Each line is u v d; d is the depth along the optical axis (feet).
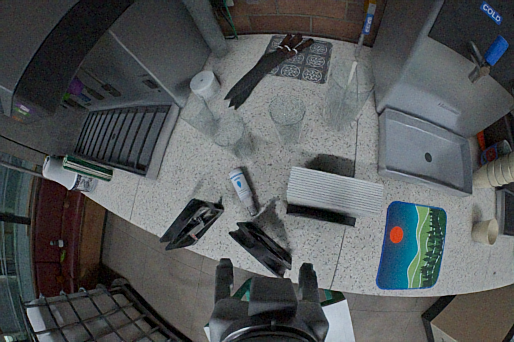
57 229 3.760
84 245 4.207
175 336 3.675
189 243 1.327
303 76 1.544
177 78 1.493
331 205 0.896
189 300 4.179
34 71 0.321
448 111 0.876
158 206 1.553
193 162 1.568
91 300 2.847
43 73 0.383
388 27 0.898
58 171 1.259
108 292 3.557
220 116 1.615
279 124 1.489
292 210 1.312
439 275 0.954
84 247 4.202
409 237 1.099
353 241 1.199
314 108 1.462
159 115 1.758
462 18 0.247
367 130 1.339
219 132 1.580
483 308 1.233
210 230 1.415
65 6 0.282
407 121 1.208
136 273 4.630
